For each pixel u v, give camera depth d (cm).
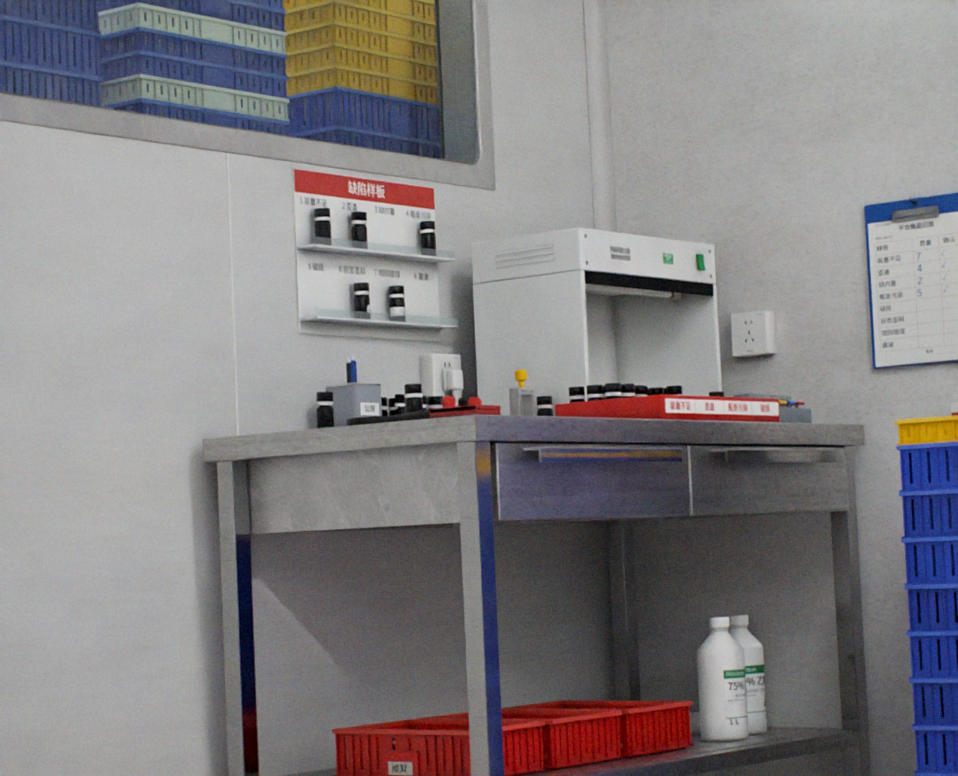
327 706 440.7
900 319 472.6
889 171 476.7
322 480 406.7
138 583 407.1
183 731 412.5
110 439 404.7
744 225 497.4
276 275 439.3
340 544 446.9
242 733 411.2
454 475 388.9
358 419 397.3
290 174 444.3
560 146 509.9
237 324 430.4
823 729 469.5
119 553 404.3
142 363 411.8
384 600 455.2
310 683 437.7
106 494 403.1
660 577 507.8
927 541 418.9
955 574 416.0
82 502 398.8
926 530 419.7
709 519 500.6
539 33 507.2
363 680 448.8
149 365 413.0
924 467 420.3
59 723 391.3
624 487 410.4
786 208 491.3
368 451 400.5
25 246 393.7
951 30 469.1
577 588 502.3
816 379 485.7
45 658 390.1
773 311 491.8
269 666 429.9
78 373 400.4
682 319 493.8
